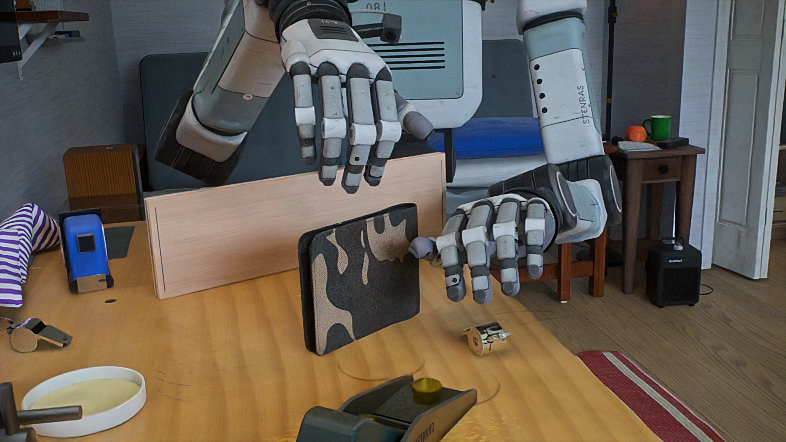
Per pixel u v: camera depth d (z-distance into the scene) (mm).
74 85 2504
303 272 563
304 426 397
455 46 1118
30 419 395
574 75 1047
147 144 3204
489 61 3459
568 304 3028
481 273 545
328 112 550
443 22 1108
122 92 3454
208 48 3477
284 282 747
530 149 2934
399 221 618
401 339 603
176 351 596
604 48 3806
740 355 2526
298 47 587
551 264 3042
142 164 3315
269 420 487
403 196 848
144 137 3519
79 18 1826
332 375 546
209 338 619
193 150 902
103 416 477
